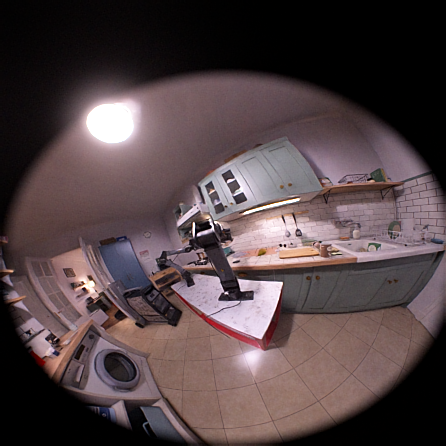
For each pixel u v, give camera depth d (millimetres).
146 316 757
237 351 425
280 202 550
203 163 682
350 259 215
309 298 486
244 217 1024
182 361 297
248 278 739
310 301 487
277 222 847
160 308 832
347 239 385
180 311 1133
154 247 1989
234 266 715
